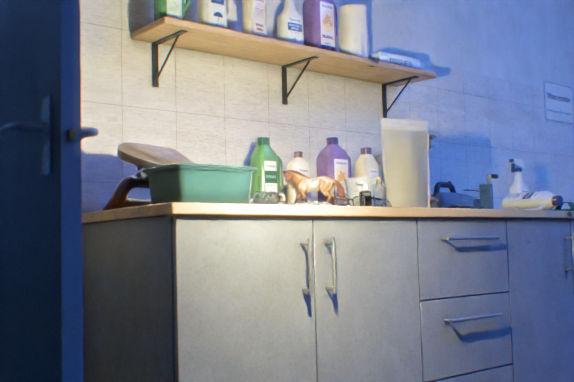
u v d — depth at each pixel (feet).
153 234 6.252
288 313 6.691
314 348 6.862
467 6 12.109
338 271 7.132
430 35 11.424
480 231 8.658
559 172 13.586
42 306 4.644
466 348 8.326
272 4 9.389
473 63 12.100
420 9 11.312
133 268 6.494
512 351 8.903
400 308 7.665
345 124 10.079
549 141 13.441
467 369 8.310
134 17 8.088
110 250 6.827
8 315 5.139
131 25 8.057
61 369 4.383
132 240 6.521
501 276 8.864
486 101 12.258
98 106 7.734
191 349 6.006
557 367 9.513
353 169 10.115
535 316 9.272
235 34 8.063
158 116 8.192
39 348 4.666
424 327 7.888
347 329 7.153
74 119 4.545
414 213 7.819
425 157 8.331
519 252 9.147
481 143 12.080
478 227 8.639
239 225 6.410
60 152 4.479
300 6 9.700
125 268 6.603
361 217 7.394
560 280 9.713
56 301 4.468
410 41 11.102
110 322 6.788
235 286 6.335
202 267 6.133
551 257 9.613
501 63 12.626
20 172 5.022
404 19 11.049
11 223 5.138
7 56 5.295
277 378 6.555
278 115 9.318
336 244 7.141
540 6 13.584
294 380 6.679
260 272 6.520
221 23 8.244
